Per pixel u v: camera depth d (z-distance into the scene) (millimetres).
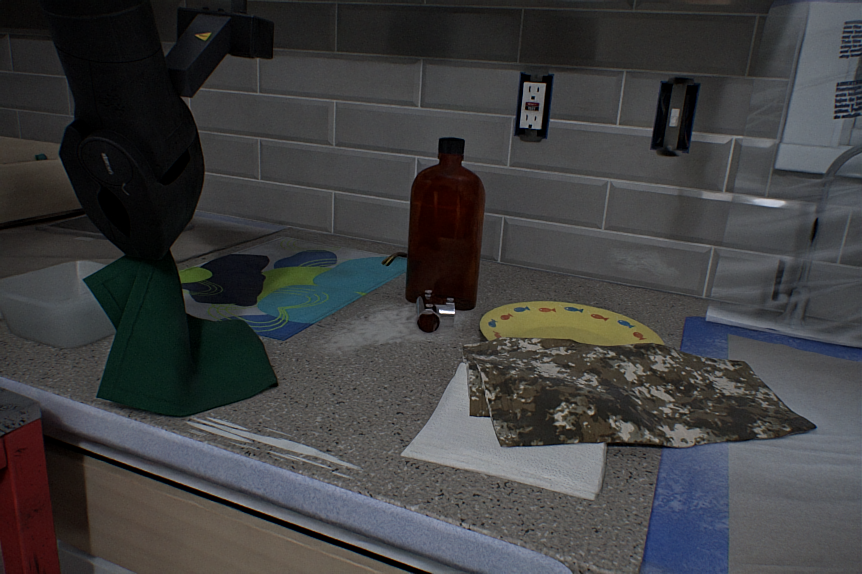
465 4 990
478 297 900
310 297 854
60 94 1350
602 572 414
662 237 963
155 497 613
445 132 1049
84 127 458
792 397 660
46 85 1358
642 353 670
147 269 558
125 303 552
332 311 811
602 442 540
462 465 507
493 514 459
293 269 964
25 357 644
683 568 416
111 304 545
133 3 418
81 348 670
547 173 1005
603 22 919
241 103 1185
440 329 780
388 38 1047
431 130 1058
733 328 831
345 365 671
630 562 422
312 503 495
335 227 1175
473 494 479
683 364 669
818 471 533
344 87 1098
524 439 534
